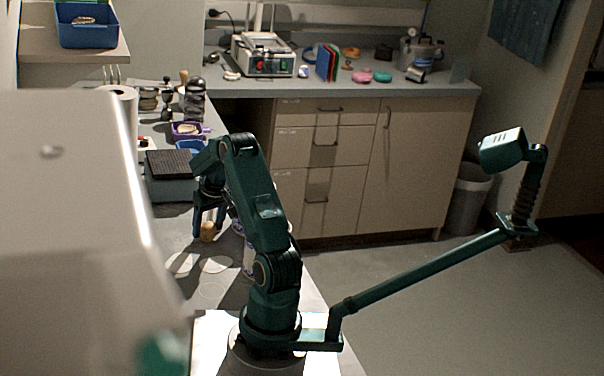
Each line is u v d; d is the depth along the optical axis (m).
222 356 1.194
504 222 1.102
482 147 1.058
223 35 3.048
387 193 3.115
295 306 1.116
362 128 2.887
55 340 0.408
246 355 1.140
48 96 0.592
